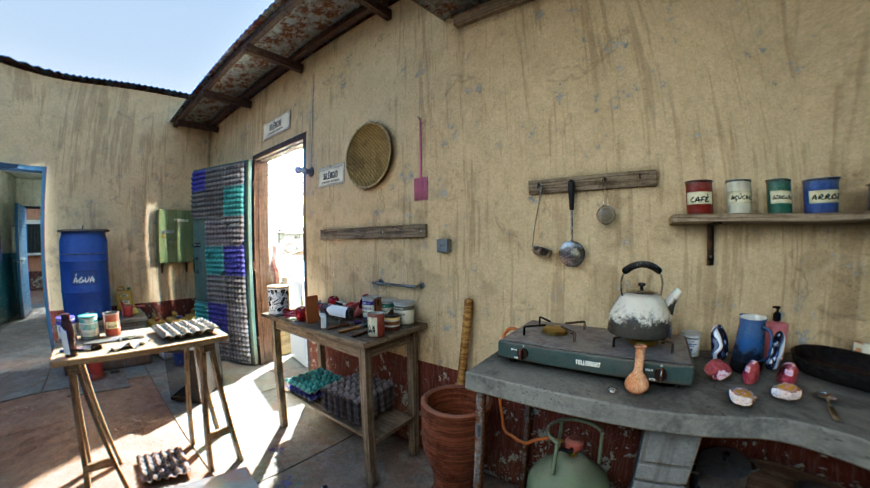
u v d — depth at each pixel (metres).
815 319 0.705
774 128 0.778
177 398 2.140
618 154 1.164
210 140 3.881
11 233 3.722
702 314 0.994
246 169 2.975
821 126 0.679
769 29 0.735
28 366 2.103
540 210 1.370
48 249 2.374
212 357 1.503
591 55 1.193
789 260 0.776
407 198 1.825
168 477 1.275
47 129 2.272
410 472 1.585
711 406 0.607
